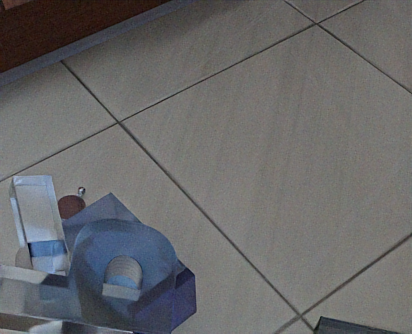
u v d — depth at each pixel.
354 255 0.420
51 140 0.478
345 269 0.413
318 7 0.587
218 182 0.456
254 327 0.386
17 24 0.479
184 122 0.492
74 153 0.471
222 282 0.405
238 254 0.419
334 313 0.394
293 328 0.387
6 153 0.469
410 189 0.455
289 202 0.446
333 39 0.558
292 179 0.459
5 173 0.457
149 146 0.476
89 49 0.544
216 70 0.530
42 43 0.509
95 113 0.497
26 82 0.517
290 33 0.562
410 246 0.425
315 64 0.537
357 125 0.494
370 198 0.449
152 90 0.514
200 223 0.434
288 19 0.575
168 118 0.495
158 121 0.493
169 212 0.439
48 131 0.484
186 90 0.515
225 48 0.548
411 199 0.450
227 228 0.431
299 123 0.494
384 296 0.401
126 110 0.499
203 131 0.487
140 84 0.518
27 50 0.505
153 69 0.530
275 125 0.492
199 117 0.496
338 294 0.402
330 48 0.551
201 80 0.525
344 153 0.475
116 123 0.493
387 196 0.451
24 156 0.468
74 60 0.535
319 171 0.464
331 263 0.416
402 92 0.518
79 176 0.457
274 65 0.536
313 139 0.484
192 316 0.390
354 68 0.535
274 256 0.418
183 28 0.564
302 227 0.433
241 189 0.452
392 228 0.434
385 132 0.490
